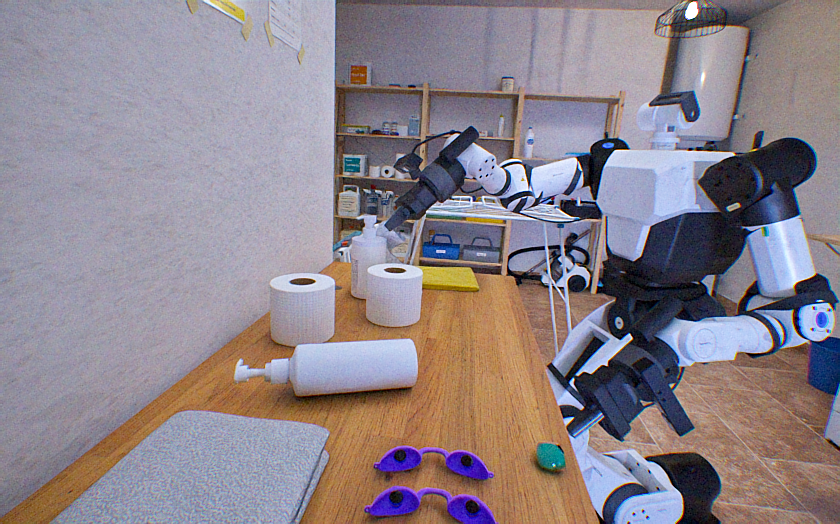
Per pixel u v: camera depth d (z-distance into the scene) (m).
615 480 1.160
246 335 0.747
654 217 0.942
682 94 0.945
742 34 3.669
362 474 0.443
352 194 4.106
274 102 0.850
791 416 2.186
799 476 1.756
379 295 0.808
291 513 0.359
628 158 1.036
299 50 0.945
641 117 1.032
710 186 0.860
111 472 0.376
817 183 2.967
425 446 0.491
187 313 0.629
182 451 0.404
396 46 4.072
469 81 4.064
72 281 0.439
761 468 1.791
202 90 0.623
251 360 0.662
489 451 0.488
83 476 0.420
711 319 0.788
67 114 0.419
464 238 4.387
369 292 0.827
